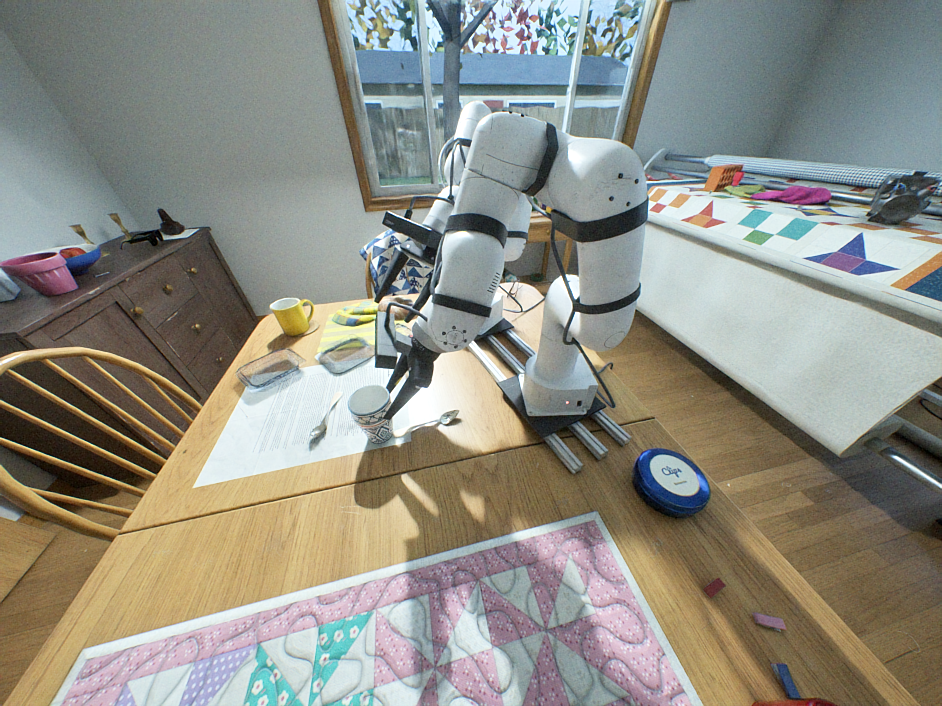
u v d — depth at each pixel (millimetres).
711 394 1723
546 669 343
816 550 1086
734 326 1358
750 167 1659
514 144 320
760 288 1225
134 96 1527
